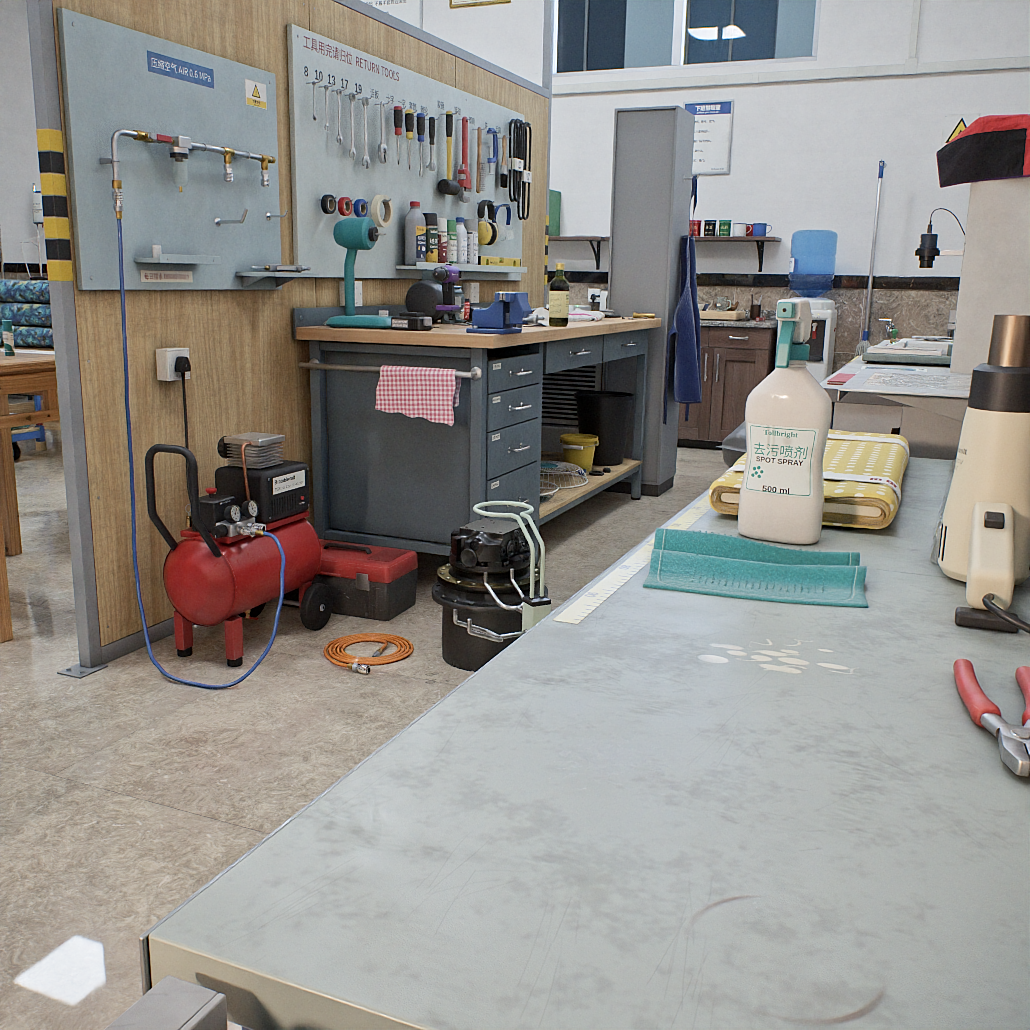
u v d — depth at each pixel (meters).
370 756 0.601
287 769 2.174
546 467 4.281
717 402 6.325
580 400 4.688
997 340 0.928
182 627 2.778
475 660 2.719
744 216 6.551
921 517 1.245
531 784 0.569
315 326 3.402
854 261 6.343
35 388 2.904
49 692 2.549
